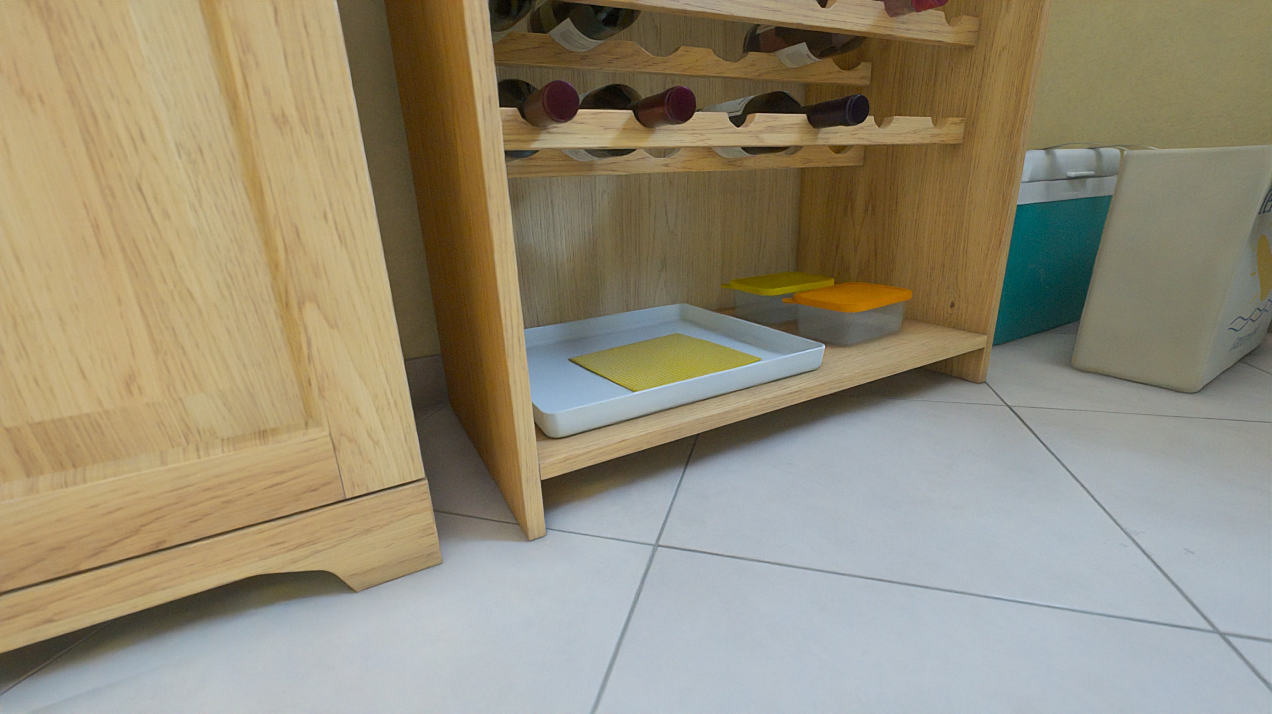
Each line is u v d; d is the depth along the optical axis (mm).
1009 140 712
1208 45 981
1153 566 429
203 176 331
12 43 279
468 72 379
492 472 600
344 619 415
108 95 301
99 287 319
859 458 614
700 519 517
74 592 351
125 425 344
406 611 420
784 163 831
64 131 296
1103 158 978
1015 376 832
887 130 688
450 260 586
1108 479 549
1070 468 573
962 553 454
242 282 355
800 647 371
